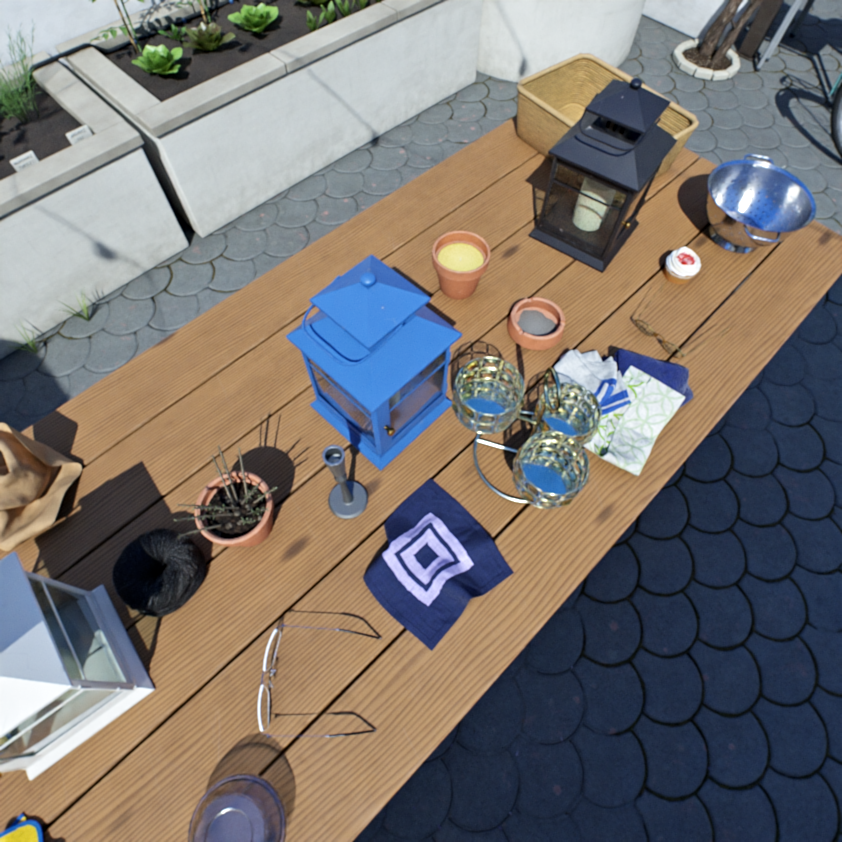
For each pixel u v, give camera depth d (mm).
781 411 1813
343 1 2208
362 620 776
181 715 714
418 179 1232
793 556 1577
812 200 1060
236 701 724
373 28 2067
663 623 1485
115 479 875
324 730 709
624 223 1012
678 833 1255
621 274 1100
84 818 657
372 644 761
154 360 987
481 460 898
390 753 697
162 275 2075
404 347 723
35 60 1914
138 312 1987
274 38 2073
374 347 704
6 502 785
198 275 2076
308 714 717
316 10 2170
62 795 668
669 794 1293
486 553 819
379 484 876
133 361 986
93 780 677
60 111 1853
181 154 1866
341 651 756
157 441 908
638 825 1262
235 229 2197
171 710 718
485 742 1345
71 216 1734
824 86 2766
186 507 854
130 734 702
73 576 800
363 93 2260
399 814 1271
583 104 1358
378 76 2256
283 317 1037
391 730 710
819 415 1811
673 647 1455
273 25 2121
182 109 1767
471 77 2672
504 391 819
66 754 690
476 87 2697
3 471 806
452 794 1293
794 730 1359
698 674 1423
